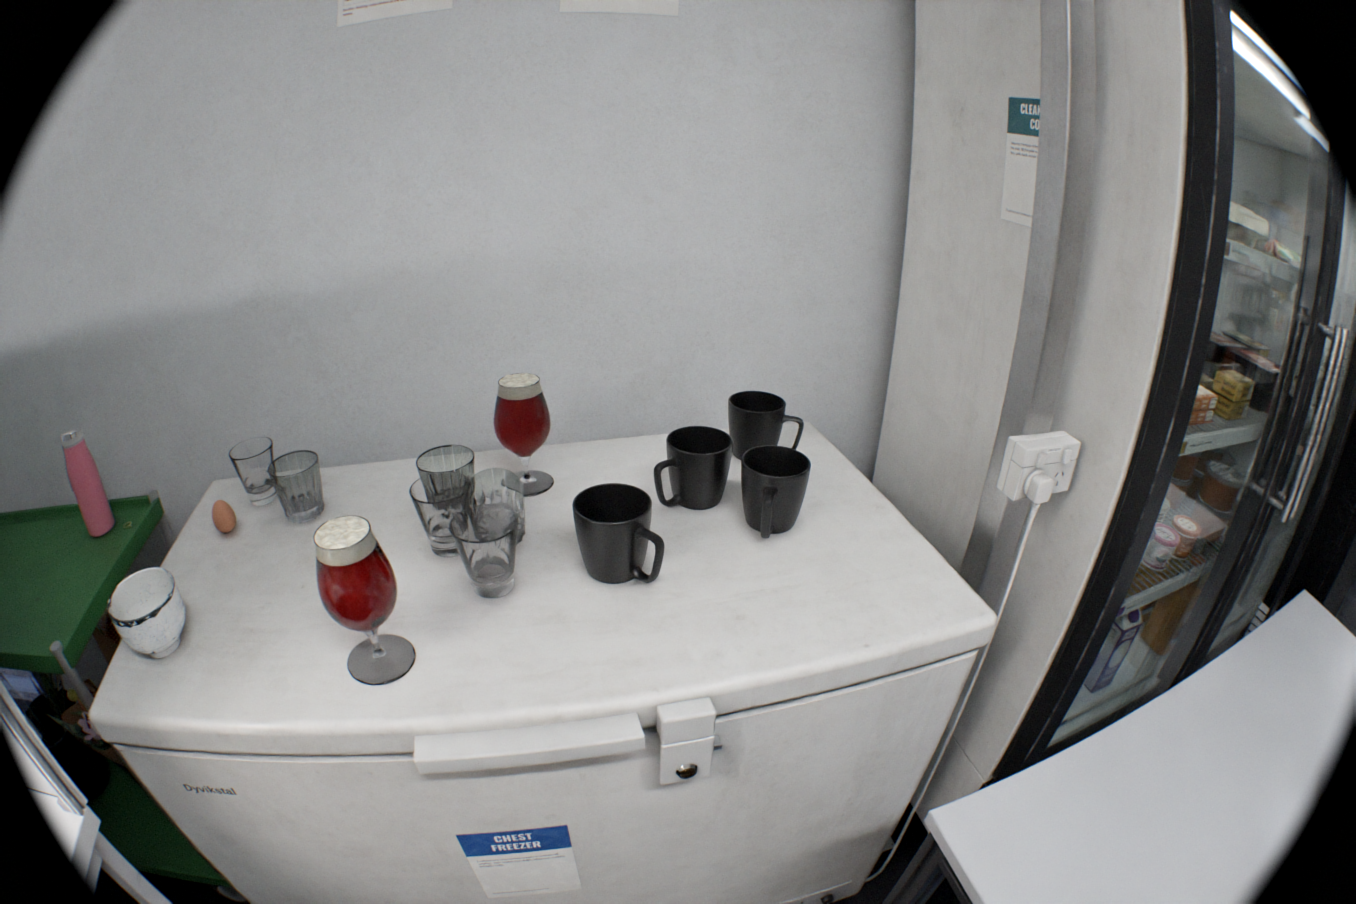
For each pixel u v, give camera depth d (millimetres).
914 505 1288
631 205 1113
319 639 692
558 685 666
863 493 1042
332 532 591
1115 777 618
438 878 753
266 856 665
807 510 994
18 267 748
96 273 843
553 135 1020
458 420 1213
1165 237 605
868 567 864
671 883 888
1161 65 517
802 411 1397
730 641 737
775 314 1280
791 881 998
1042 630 917
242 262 955
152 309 924
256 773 588
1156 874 472
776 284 1251
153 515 954
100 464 1005
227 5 713
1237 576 955
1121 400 732
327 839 667
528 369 1205
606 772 704
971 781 1093
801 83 1072
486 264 1096
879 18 1032
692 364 1285
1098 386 773
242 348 1024
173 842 916
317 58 831
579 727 638
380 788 638
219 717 552
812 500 1021
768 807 832
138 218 836
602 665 697
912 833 1311
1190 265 575
